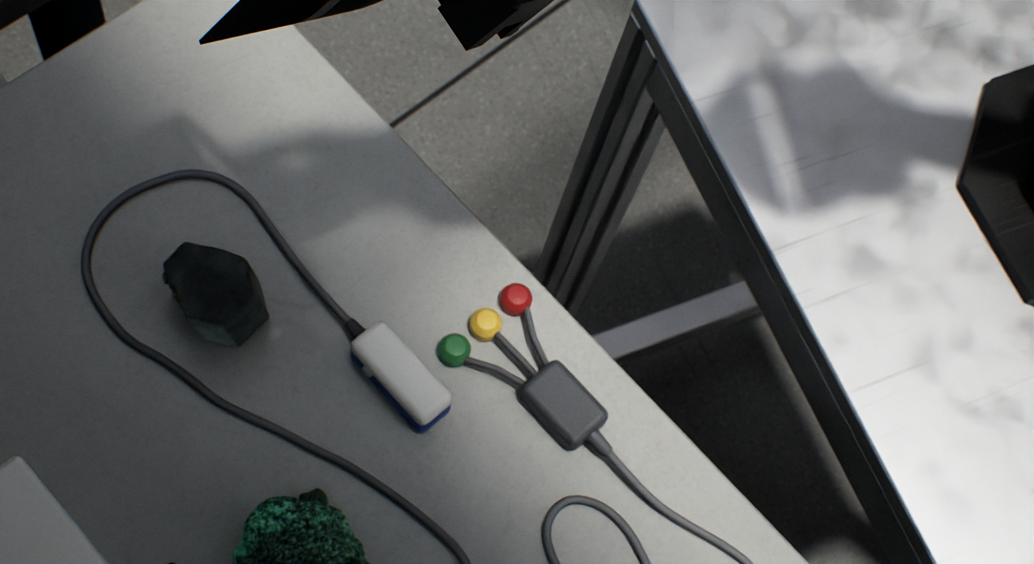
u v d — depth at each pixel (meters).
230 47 0.811
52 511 0.468
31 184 0.756
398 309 0.757
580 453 0.737
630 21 0.890
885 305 0.804
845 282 0.806
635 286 1.743
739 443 1.674
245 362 0.731
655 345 1.567
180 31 0.810
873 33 0.886
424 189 0.790
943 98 0.872
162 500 0.695
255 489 0.704
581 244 1.139
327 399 0.729
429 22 1.864
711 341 1.726
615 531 0.722
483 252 0.779
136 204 0.760
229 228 0.762
